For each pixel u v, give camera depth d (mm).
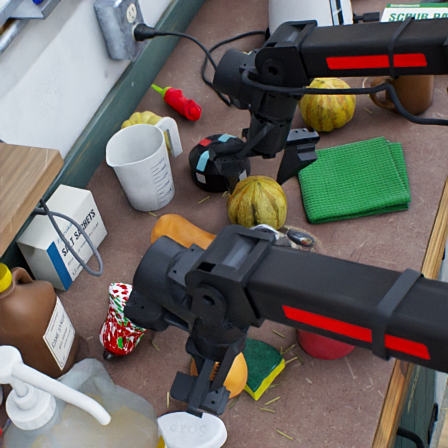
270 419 1000
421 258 1110
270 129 1084
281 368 1039
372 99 1292
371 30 921
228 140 1299
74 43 1329
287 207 1243
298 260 645
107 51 1427
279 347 1070
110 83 1454
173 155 1340
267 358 1031
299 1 1400
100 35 1398
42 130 1285
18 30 1150
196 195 1316
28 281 1071
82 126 1391
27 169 907
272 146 1112
